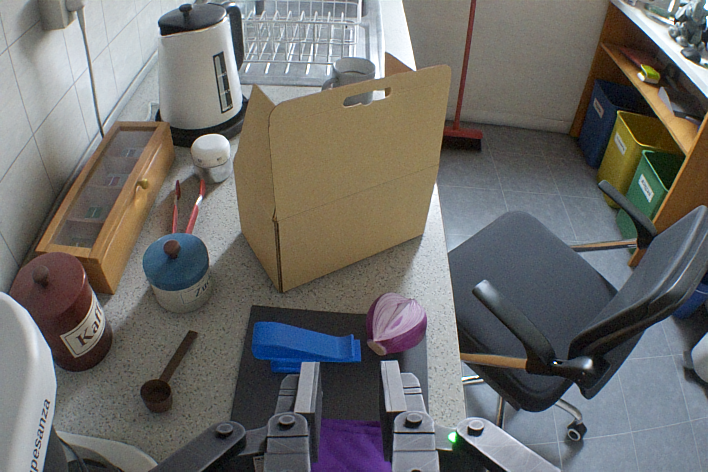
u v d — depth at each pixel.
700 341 1.551
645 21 1.722
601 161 2.381
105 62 0.836
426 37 2.282
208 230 0.716
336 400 0.541
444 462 0.138
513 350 1.063
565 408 1.345
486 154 2.414
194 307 0.612
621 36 2.128
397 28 1.264
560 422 1.441
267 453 0.123
